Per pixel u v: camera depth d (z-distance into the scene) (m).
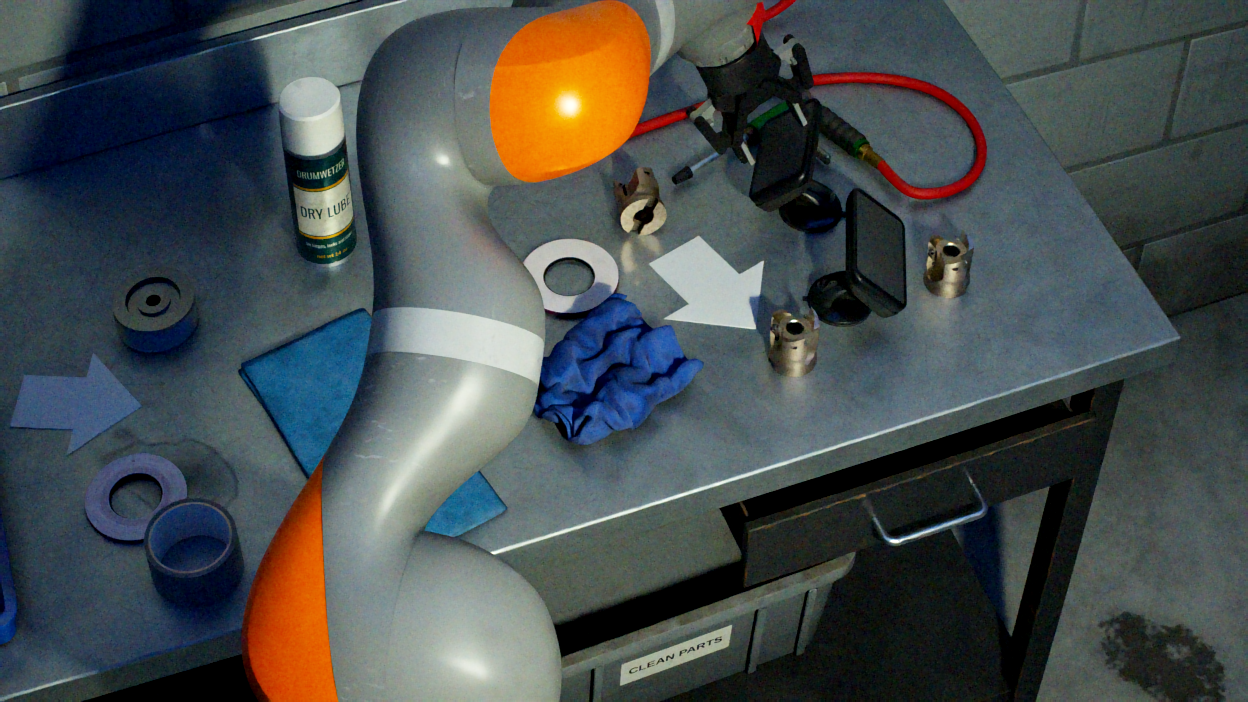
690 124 2.380
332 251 2.217
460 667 1.501
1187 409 3.305
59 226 2.273
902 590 2.807
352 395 2.105
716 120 2.385
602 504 2.032
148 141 2.361
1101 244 2.265
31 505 2.023
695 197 2.304
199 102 2.356
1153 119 3.050
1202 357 3.378
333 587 1.517
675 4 1.806
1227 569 3.101
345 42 2.376
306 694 1.520
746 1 1.905
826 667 2.728
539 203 2.296
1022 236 2.271
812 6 2.520
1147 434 3.271
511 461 2.066
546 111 1.576
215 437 2.082
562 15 1.618
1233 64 3.029
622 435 2.088
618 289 2.215
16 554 1.984
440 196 1.603
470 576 1.533
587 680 2.563
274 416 2.085
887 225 2.171
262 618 1.540
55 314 2.188
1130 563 3.109
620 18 1.648
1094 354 2.162
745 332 2.177
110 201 2.298
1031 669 2.661
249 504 2.028
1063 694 2.960
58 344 2.160
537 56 1.576
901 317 2.192
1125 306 2.206
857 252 2.107
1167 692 2.960
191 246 2.253
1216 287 3.423
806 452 2.075
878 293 2.100
